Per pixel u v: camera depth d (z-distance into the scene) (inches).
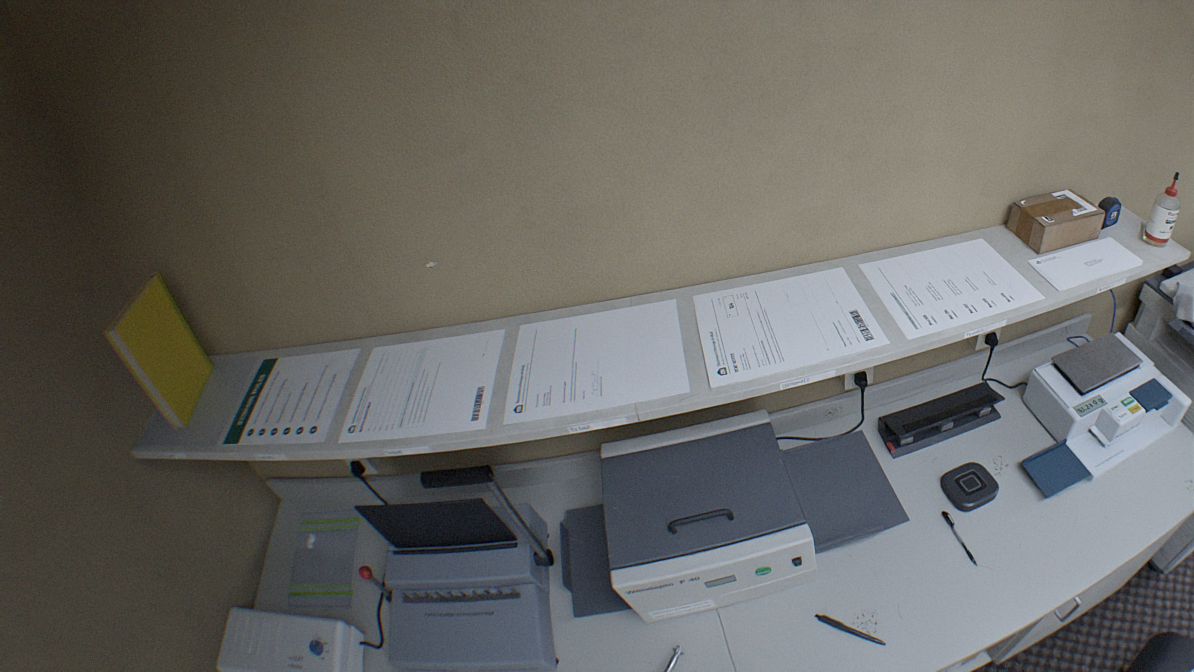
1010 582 32.68
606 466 30.52
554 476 35.05
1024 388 51.34
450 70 21.26
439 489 30.06
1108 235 44.31
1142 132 48.31
